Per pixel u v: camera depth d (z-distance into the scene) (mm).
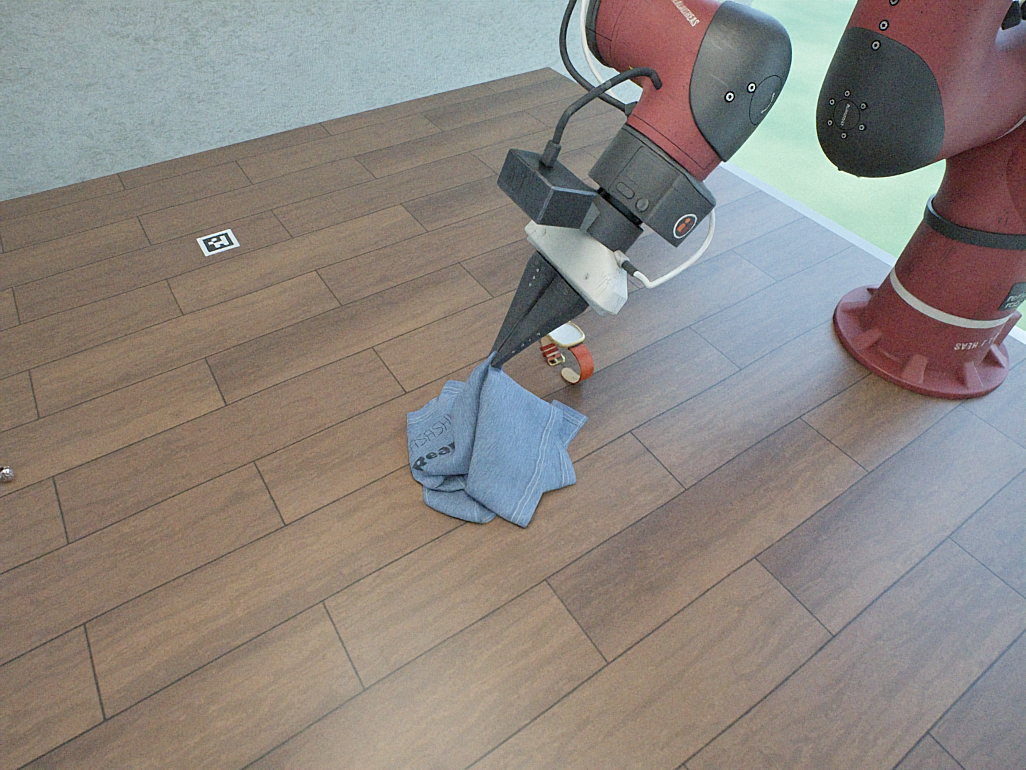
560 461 671
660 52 518
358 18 1354
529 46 1639
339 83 1419
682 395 760
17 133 1142
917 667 550
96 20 1106
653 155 513
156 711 510
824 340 833
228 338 806
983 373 784
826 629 570
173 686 523
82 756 488
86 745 493
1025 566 618
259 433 705
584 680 536
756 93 491
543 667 542
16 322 817
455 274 906
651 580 599
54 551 602
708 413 742
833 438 721
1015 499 671
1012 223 660
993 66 537
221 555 604
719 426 729
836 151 598
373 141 1170
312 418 721
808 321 858
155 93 1226
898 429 732
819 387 775
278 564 600
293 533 623
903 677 544
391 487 662
